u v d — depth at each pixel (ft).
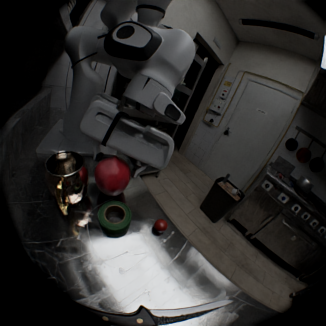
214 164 7.419
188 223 3.879
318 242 1.854
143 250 0.551
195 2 2.735
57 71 1.129
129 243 0.552
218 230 4.023
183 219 3.963
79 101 0.885
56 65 1.049
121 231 0.571
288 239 2.667
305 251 2.083
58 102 1.443
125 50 0.447
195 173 7.384
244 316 0.220
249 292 1.784
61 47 0.918
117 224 0.561
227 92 6.413
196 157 8.333
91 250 0.396
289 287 1.632
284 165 4.290
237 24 4.171
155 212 0.850
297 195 2.729
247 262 2.901
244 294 0.392
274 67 4.618
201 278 0.491
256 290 1.827
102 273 0.321
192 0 2.613
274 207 3.243
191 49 0.582
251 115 5.805
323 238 1.761
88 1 0.580
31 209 0.299
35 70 0.749
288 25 2.269
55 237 0.311
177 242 0.690
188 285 0.432
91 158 1.002
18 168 0.365
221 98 6.910
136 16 1.430
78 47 0.585
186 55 0.577
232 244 3.558
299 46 3.013
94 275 0.287
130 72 0.672
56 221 0.386
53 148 0.746
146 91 0.554
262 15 2.684
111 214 0.661
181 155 8.908
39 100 0.784
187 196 5.198
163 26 1.978
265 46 4.656
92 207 0.623
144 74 0.537
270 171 3.831
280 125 4.842
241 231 4.304
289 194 2.935
